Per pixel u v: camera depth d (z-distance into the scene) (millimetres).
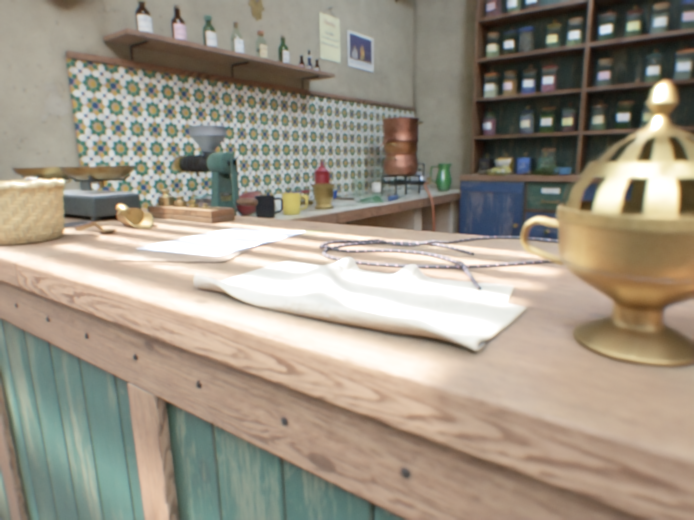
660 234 272
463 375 297
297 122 2666
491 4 3121
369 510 376
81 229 976
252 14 2332
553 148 3188
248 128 2379
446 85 3560
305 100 2700
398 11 3424
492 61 3186
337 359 330
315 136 2805
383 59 3332
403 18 3490
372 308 426
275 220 1100
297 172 2711
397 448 327
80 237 894
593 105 3000
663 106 300
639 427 236
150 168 1971
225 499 501
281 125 2566
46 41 1619
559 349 334
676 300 297
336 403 338
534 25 3119
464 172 3601
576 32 2855
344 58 2971
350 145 3100
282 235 857
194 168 1781
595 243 298
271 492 449
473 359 321
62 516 839
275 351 368
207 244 777
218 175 1705
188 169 1820
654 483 222
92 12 1730
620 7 2821
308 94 2709
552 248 703
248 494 473
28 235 819
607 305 431
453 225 3355
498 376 295
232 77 2252
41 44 1608
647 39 2639
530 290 484
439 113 3634
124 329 535
